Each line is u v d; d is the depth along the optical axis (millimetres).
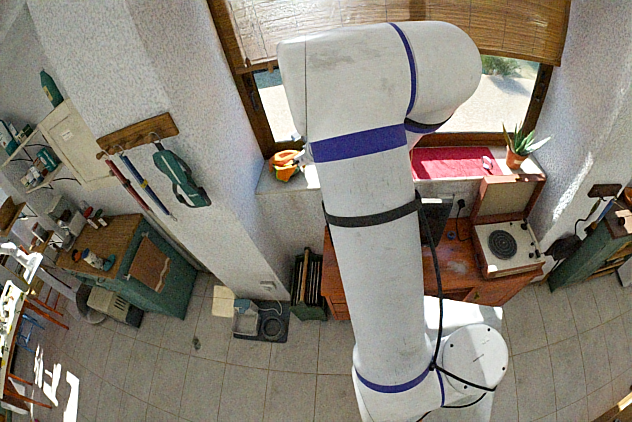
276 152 1385
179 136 719
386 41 245
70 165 844
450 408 536
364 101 261
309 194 1247
